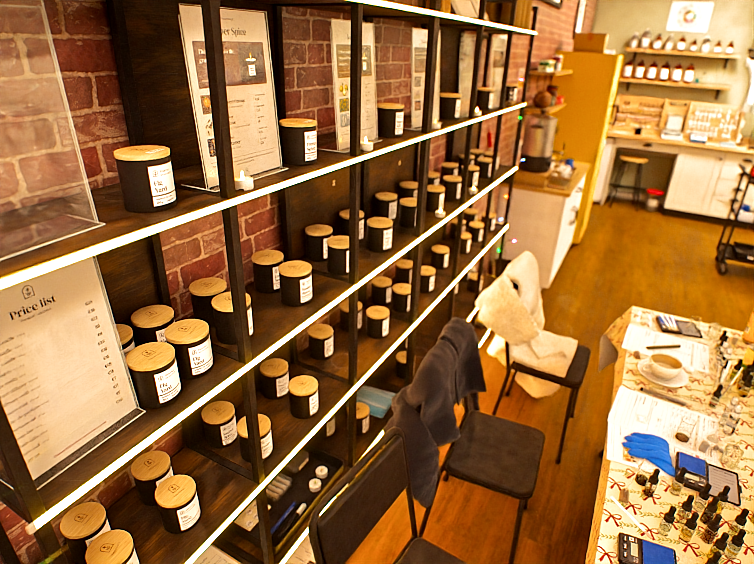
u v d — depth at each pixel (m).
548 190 3.470
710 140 5.602
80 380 0.758
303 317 1.181
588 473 2.239
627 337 1.909
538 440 1.797
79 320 0.742
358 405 1.813
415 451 1.534
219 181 0.845
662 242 5.071
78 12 0.793
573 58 4.223
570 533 1.952
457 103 1.834
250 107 0.950
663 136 5.578
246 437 1.176
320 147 1.286
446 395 1.531
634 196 6.268
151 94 0.928
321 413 1.389
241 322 0.961
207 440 1.255
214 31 0.738
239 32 0.891
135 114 0.896
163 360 0.850
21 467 0.625
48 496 0.692
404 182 2.005
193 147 1.048
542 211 3.551
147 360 0.848
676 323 1.989
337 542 1.126
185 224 1.108
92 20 0.817
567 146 4.519
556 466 2.274
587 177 4.539
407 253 2.289
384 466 1.264
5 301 0.641
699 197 5.667
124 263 0.964
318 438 1.779
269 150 1.020
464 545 1.893
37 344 0.689
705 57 5.576
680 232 5.387
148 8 0.878
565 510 2.052
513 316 2.069
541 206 3.541
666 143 5.616
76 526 0.931
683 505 1.129
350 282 1.358
